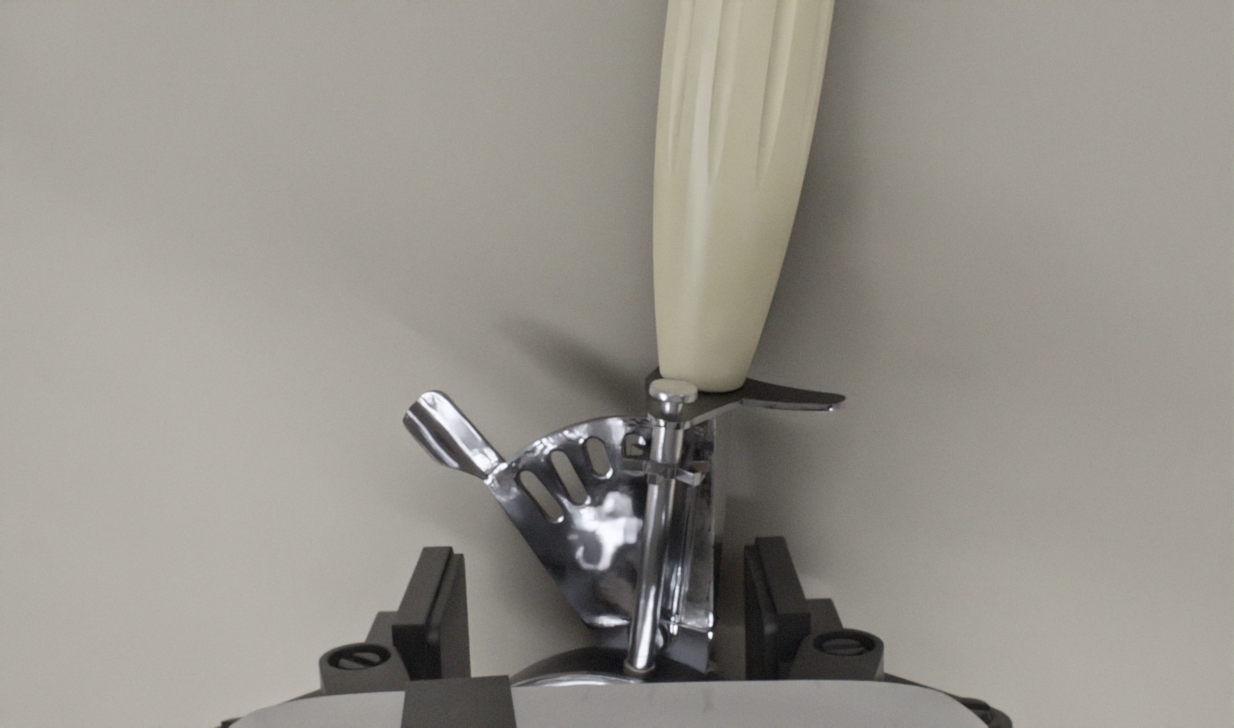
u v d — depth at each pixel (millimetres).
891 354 254
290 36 256
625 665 241
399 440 275
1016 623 264
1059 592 261
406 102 256
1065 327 247
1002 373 251
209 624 294
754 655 243
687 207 228
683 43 224
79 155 270
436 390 247
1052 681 266
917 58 239
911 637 268
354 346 271
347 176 262
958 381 253
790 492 264
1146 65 233
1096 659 263
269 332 273
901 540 263
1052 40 234
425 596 234
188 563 291
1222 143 234
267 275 270
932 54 238
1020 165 241
